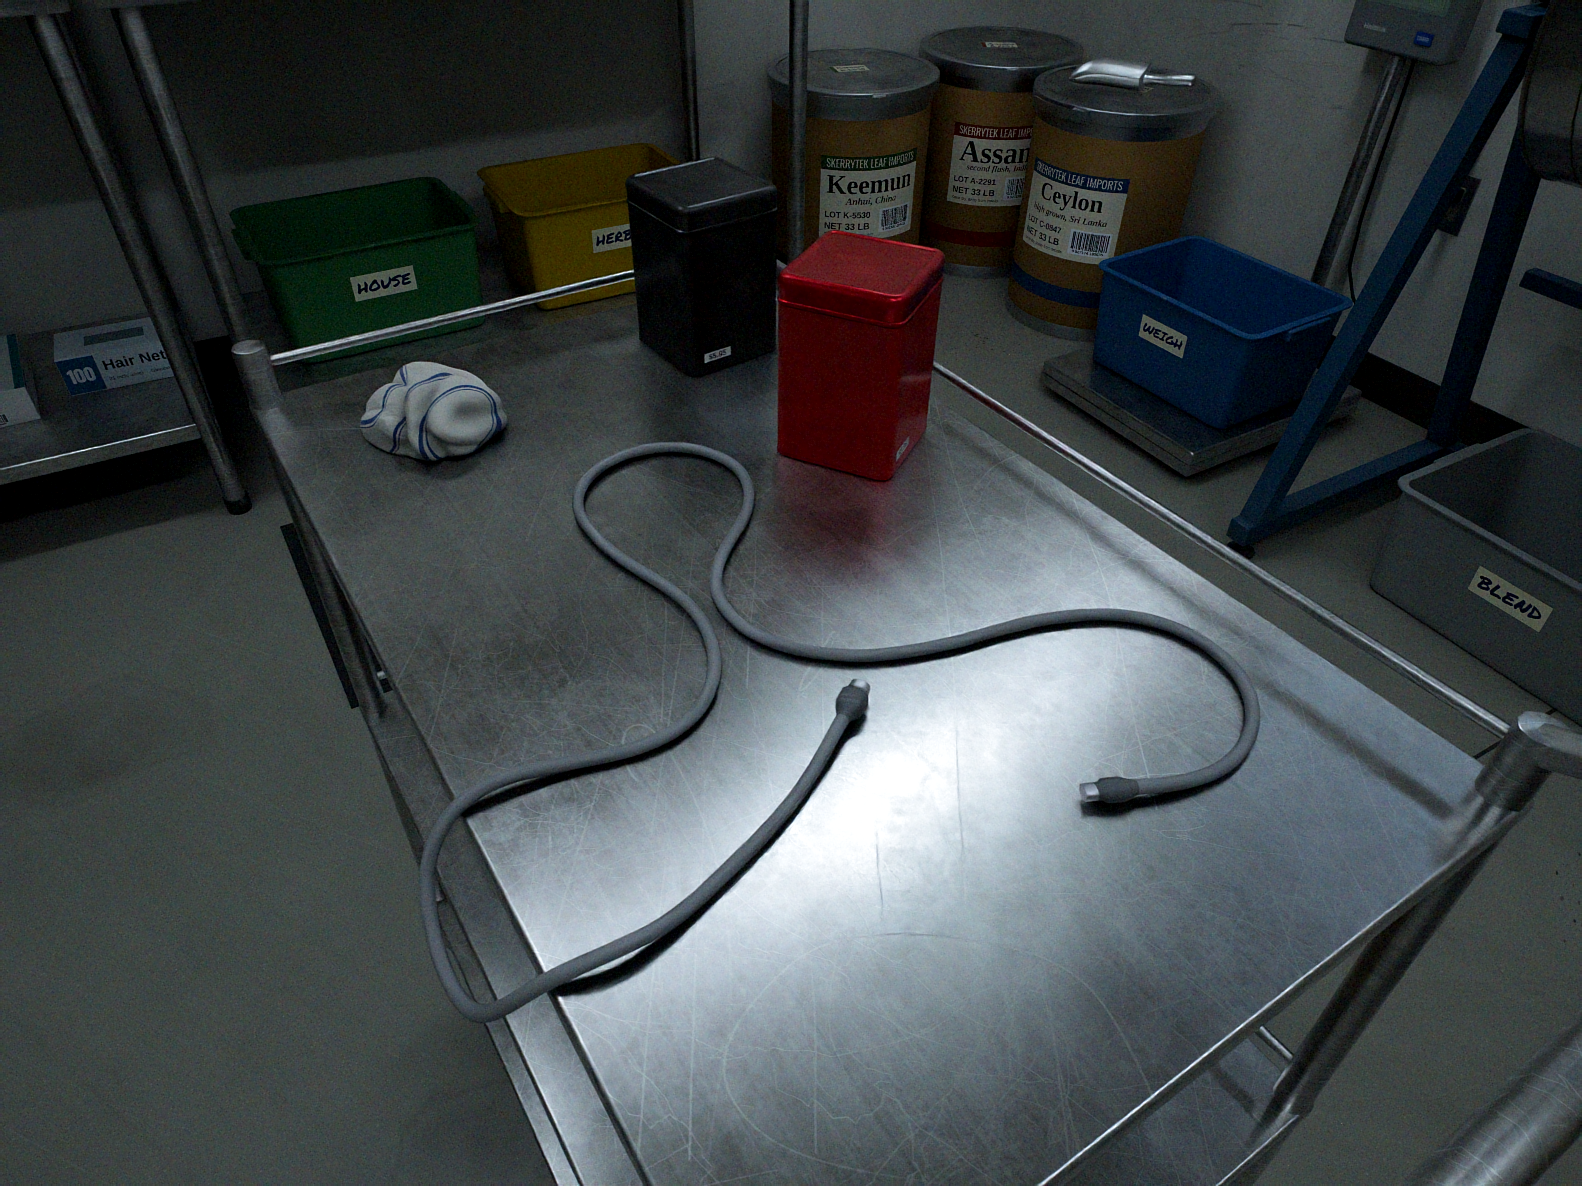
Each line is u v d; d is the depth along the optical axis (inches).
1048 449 88.85
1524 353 83.24
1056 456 88.03
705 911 17.87
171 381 80.31
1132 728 21.16
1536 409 83.77
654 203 29.65
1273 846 19.01
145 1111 46.79
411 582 24.44
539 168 94.10
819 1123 15.24
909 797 19.77
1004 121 104.72
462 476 27.79
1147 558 25.39
